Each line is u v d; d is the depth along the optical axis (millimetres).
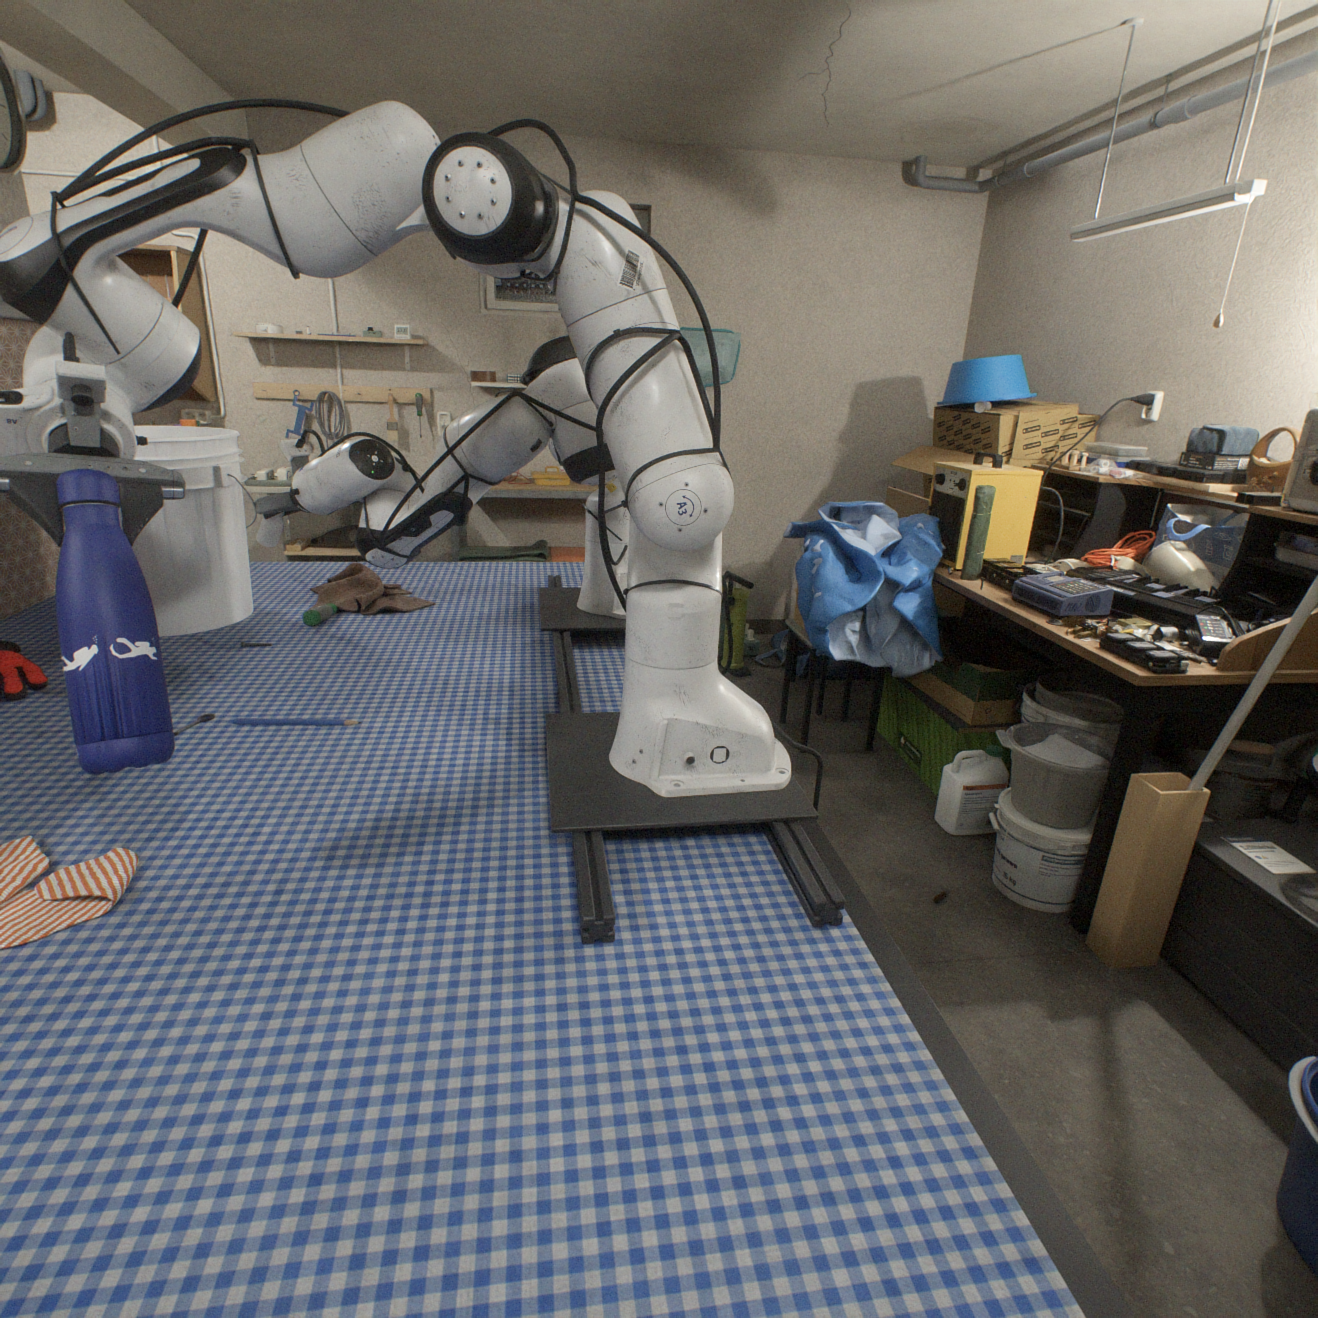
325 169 708
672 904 759
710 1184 497
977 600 2444
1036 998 1839
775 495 4129
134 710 648
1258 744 2204
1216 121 2503
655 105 3026
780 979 669
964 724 2591
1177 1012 1814
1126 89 2683
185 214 702
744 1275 447
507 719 1147
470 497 1199
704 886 788
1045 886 2111
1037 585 2274
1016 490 2641
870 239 3766
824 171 3637
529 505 3968
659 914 744
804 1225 475
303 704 1170
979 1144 530
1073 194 3175
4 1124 518
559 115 3189
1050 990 1865
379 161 709
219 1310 421
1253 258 2379
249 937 694
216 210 705
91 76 2359
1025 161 3484
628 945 702
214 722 1101
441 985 648
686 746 893
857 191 3686
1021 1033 1737
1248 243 2396
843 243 3755
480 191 665
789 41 2409
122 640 648
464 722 1131
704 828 889
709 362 3787
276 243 733
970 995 1840
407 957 678
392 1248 454
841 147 3471
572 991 648
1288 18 2140
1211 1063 1678
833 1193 494
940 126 3140
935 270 3856
